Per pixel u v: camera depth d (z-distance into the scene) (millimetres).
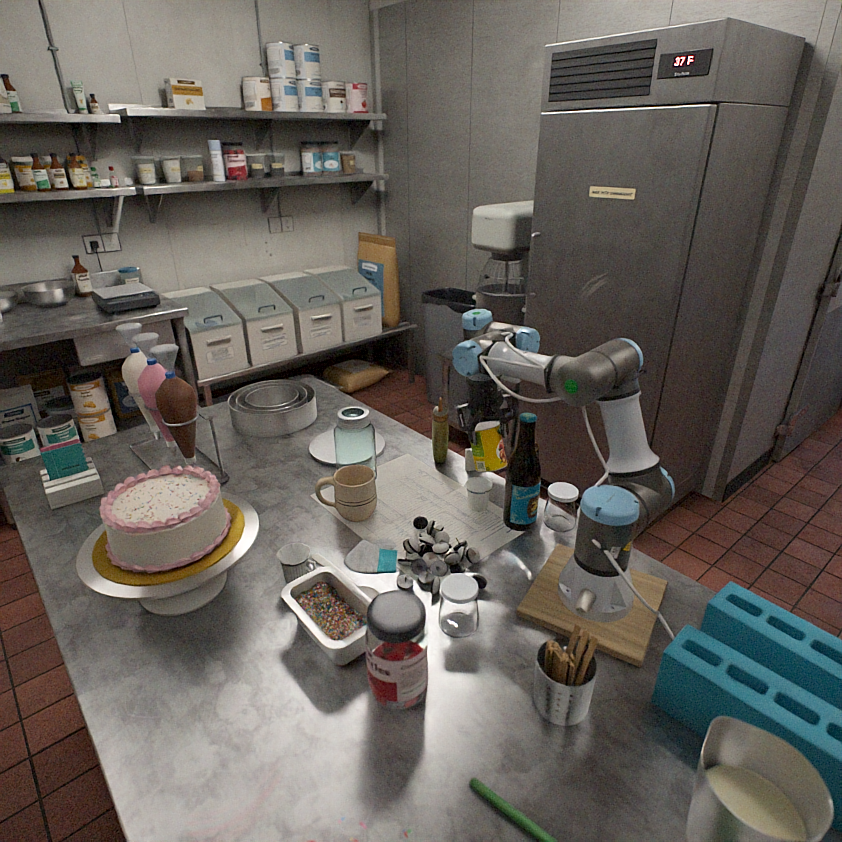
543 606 977
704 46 1733
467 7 3090
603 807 697
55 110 2799
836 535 2583
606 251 2182
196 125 3235
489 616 978
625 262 2136
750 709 706
